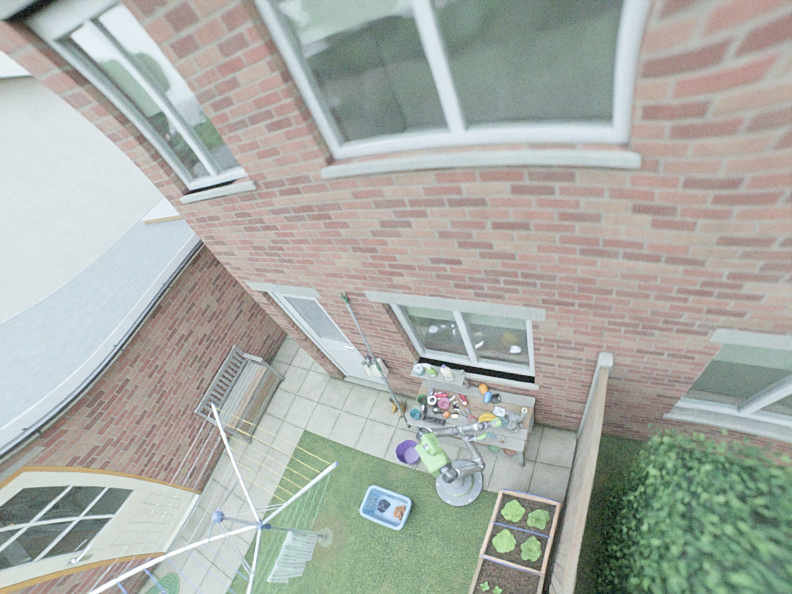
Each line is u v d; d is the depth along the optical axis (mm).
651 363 2212
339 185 1919
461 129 1477
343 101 2262
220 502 4346
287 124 1653
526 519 2748
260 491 4316
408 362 3670
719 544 1313
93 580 3514
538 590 2511
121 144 2250
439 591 3049
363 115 2492
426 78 2617
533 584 2578
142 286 3811
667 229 1374
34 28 1790
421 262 2243
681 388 2315
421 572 3217
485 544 2863
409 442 4121
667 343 1981
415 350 3526
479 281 2194
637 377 2416
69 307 4258
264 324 5598
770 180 1053
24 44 1810
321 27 1334
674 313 1757
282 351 5866
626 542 1919
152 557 3946
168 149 2316
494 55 2273
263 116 1647
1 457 2725
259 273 3221
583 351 2402
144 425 3764
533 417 3628
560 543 2571
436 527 3498
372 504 3772
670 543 1319
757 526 1279
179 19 1323
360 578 3318
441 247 2062
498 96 2549
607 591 2241
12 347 3889
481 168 1525
